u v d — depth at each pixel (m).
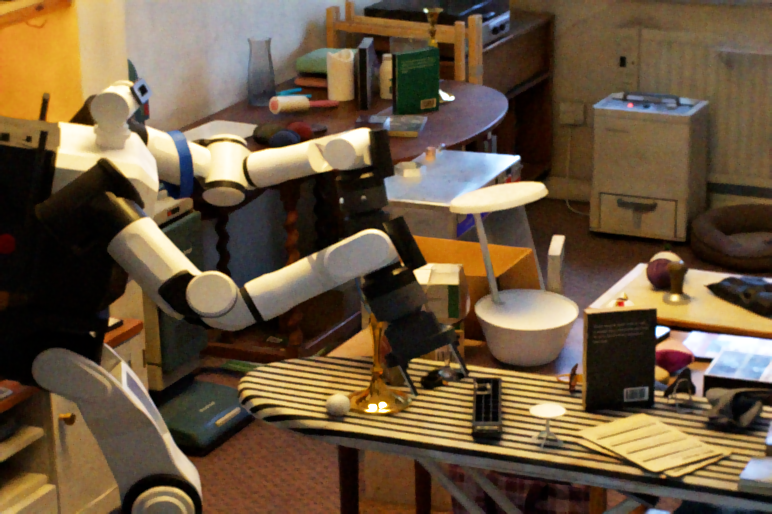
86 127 3.826
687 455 3.652
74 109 4.968
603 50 7.460
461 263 4.570
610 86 7.495
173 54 5.970
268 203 6.598
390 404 3.897
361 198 3.982
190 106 6.094
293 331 5.918
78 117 3.920
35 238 3.689
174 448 3.982
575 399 3.930
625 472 3.626
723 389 3.844
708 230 6.959
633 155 7.088
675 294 4.572
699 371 4.200
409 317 3.448
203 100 6.154
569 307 4.266
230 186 4.047
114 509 5.230
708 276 4.742
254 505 5.278
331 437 3.845
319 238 6.730
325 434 3.851
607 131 7.099
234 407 5.720
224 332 6.303
